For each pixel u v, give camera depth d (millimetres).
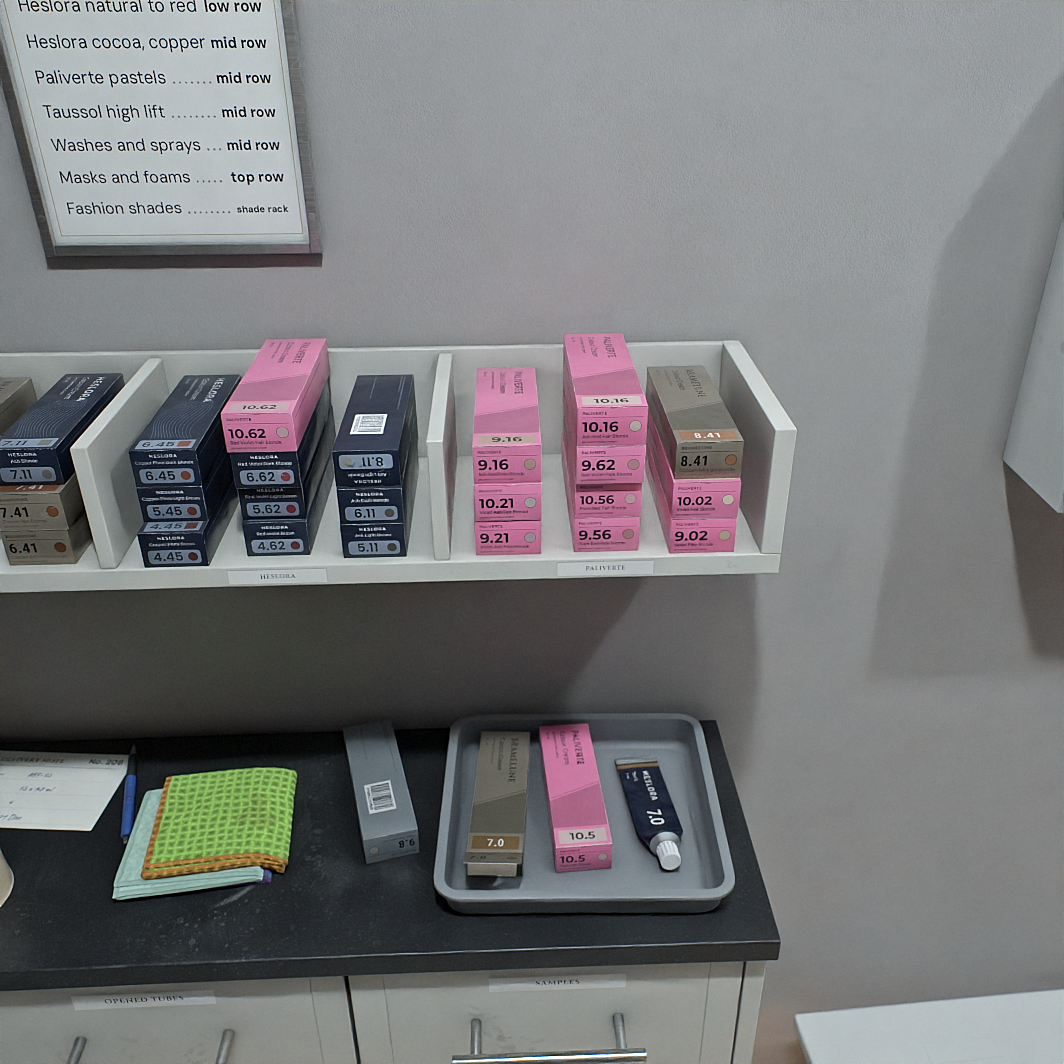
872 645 1082
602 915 880
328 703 1093
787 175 840
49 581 774
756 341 909
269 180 822
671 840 921
